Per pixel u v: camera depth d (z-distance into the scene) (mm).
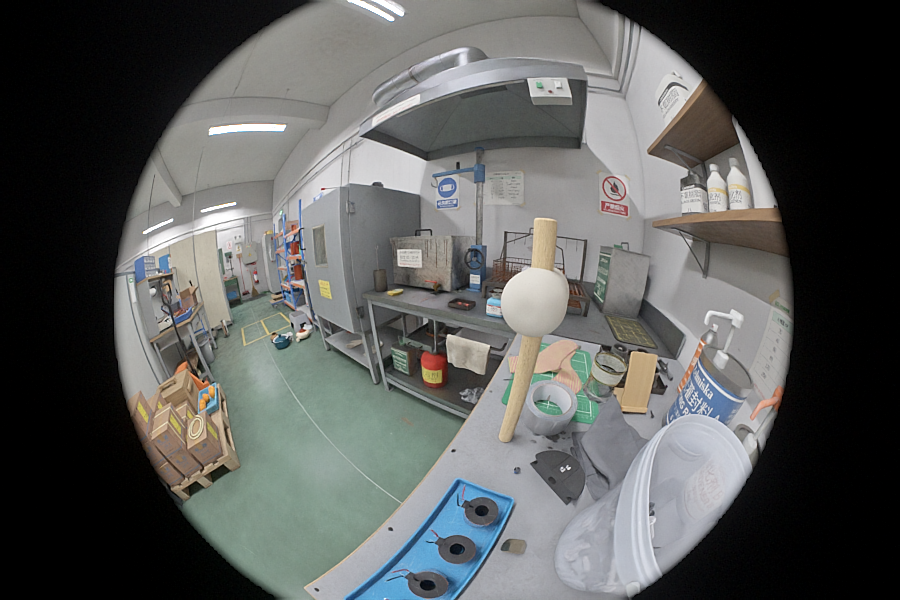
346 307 1154
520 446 269
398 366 1398
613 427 243
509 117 864
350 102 1458
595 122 653
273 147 2054
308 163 2289
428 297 1043
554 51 408
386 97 917
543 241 168
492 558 94
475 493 193
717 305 204
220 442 396
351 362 1728
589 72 402
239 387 1039
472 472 230
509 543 104
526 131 900
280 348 1760
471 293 1116
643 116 340
